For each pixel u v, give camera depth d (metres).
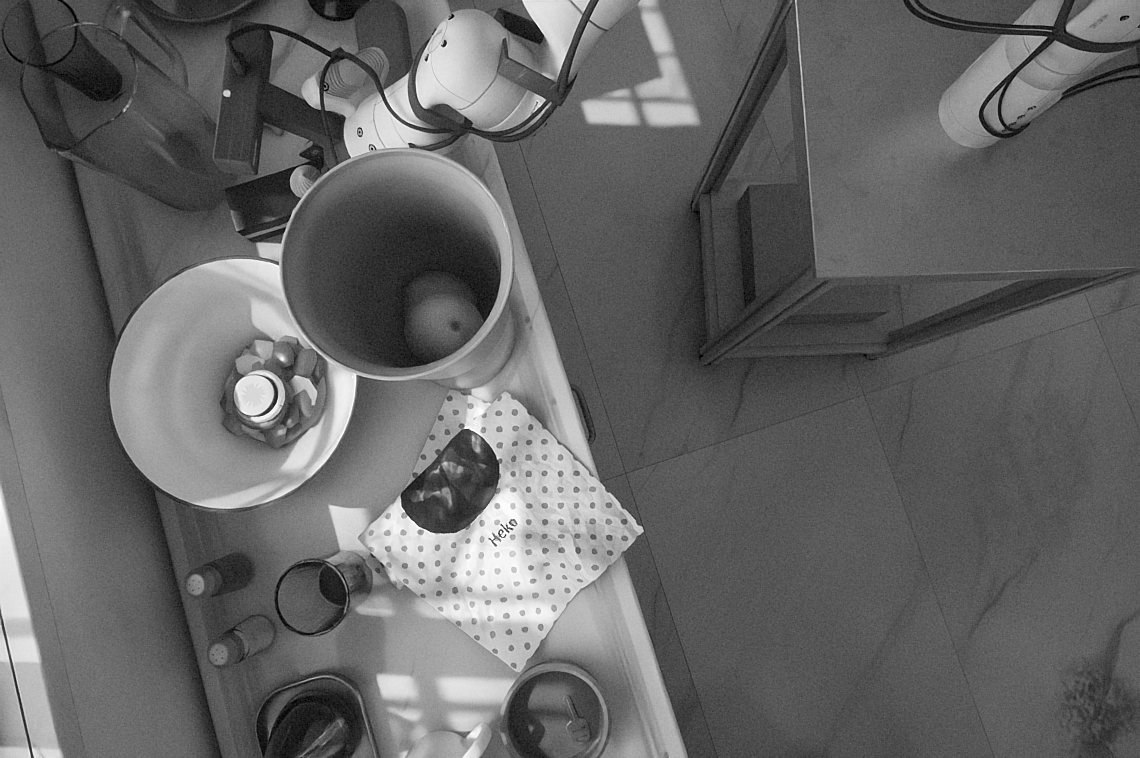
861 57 0.913
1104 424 1.696
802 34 0.917
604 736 0.731
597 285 1.735
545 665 0.740
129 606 0.718
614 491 1.682
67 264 0.792
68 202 0.831
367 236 0.614
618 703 0.767
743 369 1.712
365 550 0.785
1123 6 0.620
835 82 0.909
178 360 0.763
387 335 0.684
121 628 0.696
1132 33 0.657
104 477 0.742
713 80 1.792
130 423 0.706
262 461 0.771
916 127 0.903
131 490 0.780
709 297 1.590
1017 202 0.892
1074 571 1.659
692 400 1.705
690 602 1.653
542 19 0.490
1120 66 0.911
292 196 0.786
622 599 0.779
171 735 0.719
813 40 0.916
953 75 0.910
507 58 0.506
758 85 1.148
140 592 0.741
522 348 0.809
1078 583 1.656
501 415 0.778
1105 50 0.678
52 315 0.740
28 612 0.565
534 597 0.774
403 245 0.669
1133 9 0.620
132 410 0.713
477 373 0.789
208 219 0.826
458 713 0.766
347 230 0.581
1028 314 1.726
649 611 1.651
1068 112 0.905
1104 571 1.659
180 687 0.757
